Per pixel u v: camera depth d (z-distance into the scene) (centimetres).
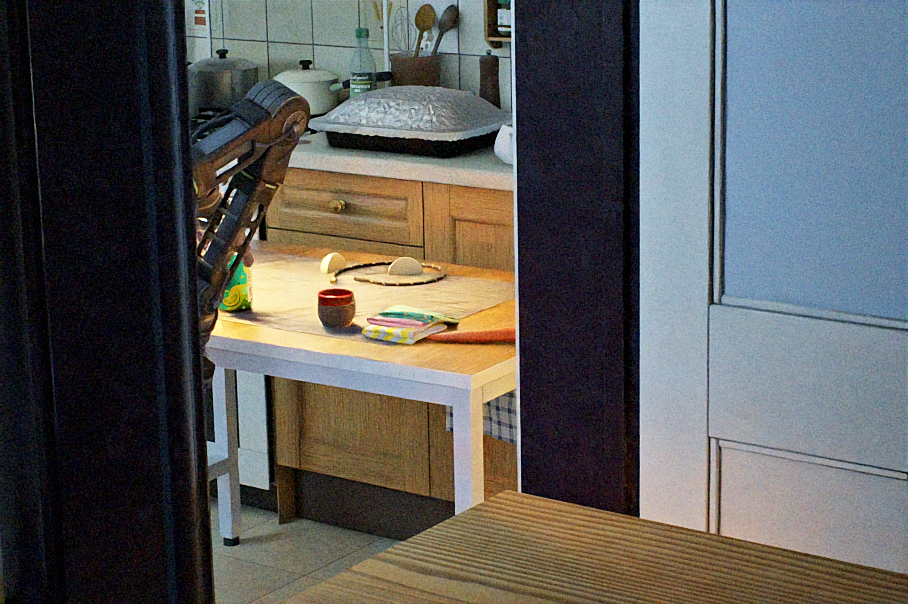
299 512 500.1
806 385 266.5
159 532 187.9
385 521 484.8
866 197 257.8
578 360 291.2
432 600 239.3
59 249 173.5
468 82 508.2
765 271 268.3
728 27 264.2
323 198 468.1
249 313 398.5
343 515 492.0
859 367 261.6
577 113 282.9
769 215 266.3
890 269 257.9
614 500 291.0
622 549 254.1
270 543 484.3
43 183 171.2
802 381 266.7
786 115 262.0
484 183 438.7
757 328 269.0
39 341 173.8
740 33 263.4
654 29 268.9
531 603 237.9
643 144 273.4
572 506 269.5
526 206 290.9
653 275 276.6
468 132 451.0
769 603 236.7
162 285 199.8
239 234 350.4
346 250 467.0
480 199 442.7
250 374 489.5
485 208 442.4
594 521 263.9
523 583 243.9
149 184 197.7
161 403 202.8
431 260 453.6
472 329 383.5
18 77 168.4
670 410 279.4
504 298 405.9
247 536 489.2
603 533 259.6
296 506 500.2
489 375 358.2
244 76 520.9
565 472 296.4
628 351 286.0
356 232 464.2
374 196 460.2
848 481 267.0
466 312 395.7
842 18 254.8
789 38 259.6
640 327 279.5
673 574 245.8
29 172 170.6
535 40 284.4
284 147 345.8
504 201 439.2
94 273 177.2
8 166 171.1
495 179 436.9
